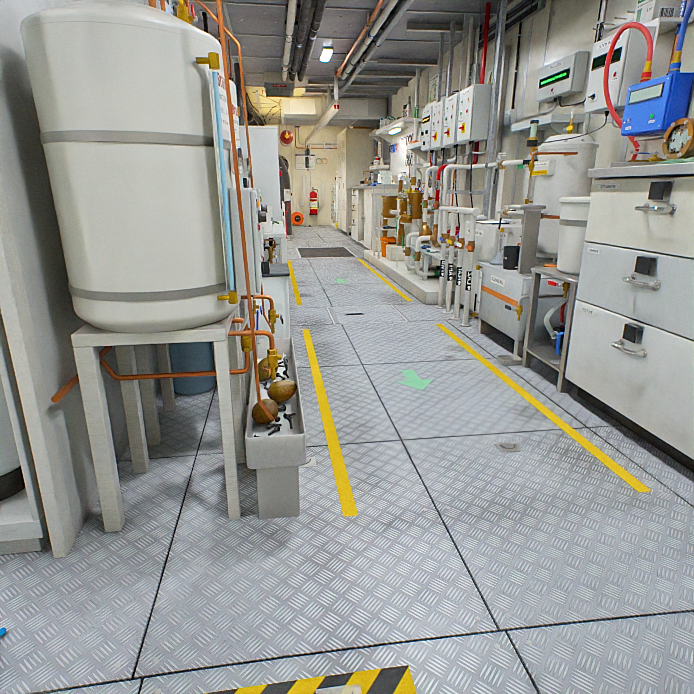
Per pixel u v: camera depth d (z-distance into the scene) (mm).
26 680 934
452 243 3388
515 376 2367
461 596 1105
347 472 1576
